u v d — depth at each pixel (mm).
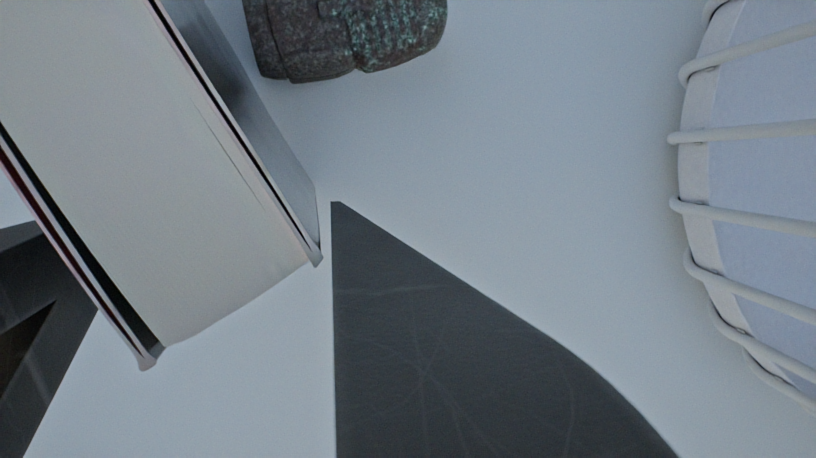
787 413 330
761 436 329
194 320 71
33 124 66
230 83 108
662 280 310
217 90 71
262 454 289
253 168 70
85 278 70
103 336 272
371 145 281
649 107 299
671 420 319
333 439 293
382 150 282
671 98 300
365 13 242
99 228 68
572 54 290
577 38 290
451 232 291
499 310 55
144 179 69
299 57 241
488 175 291
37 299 79
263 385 285
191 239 70
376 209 284
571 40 290
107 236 69
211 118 69
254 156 70
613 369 311
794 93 303
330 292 285
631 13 293
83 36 66
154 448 281
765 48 211
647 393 316
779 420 330
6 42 65
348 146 279
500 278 297
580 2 288
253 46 241
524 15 285
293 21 242
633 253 306
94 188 68
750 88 299
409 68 280
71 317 87
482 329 51
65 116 67
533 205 296
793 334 315
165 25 70
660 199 305
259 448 288
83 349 271
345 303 57
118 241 69
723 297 263
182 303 71
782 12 297
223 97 73
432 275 64
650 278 309
